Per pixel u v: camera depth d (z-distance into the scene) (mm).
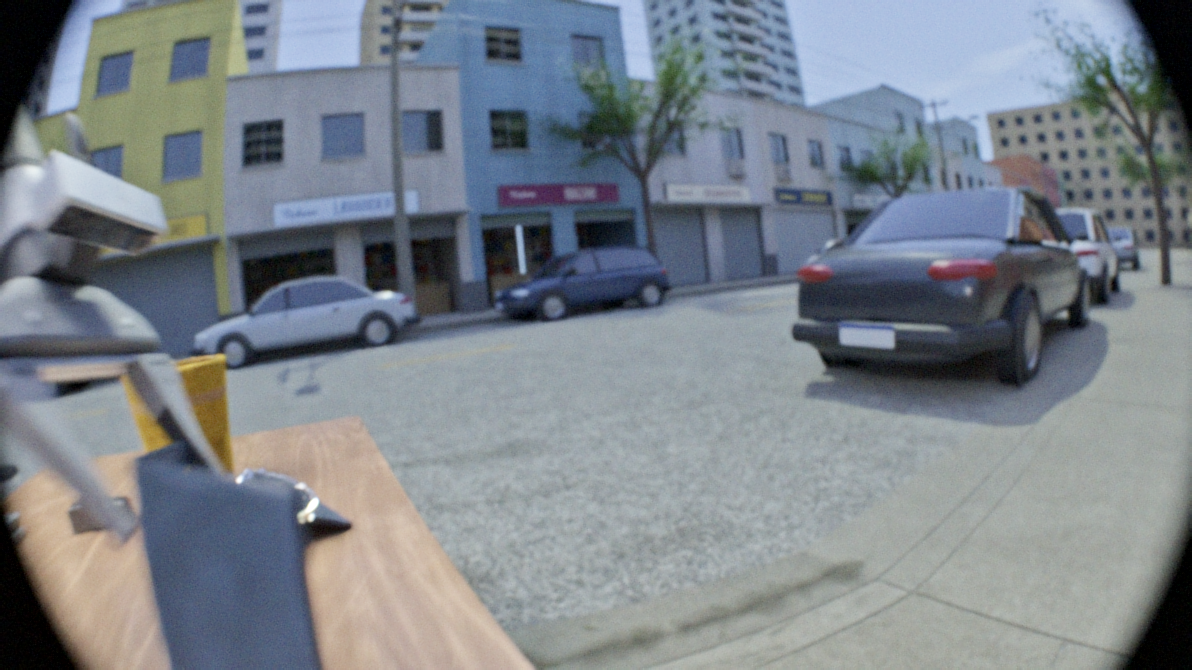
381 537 463
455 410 4091
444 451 3061
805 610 1265
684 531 1853
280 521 130
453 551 1826
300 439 826
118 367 199
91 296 187
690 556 1669
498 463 2792
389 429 3640
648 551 1738
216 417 526
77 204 142
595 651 1220
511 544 1869
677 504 2092
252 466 680
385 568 403
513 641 1282
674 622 1316
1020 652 824
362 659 279
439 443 3231
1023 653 816
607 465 2632
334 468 671
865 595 1265
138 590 311
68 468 124
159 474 137
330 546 441
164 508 136
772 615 1274
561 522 2031
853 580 1353
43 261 149
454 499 2327
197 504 134
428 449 3117
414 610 341
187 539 133
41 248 150
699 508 2029
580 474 2542
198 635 129
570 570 1657
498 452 2981
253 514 131
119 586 309
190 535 133
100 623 247
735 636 1213
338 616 327
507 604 1470
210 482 134
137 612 279
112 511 133
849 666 999
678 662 1142
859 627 1134
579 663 1176
